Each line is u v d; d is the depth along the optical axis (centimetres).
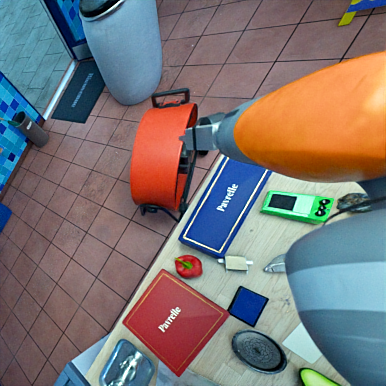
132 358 75.4
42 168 253.8
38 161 261.6
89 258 185.4
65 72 278.6
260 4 159.6
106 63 162.6
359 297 14.4
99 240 184.5
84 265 186.4
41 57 324.4
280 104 23.2
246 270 62.4
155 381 69.9
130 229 171.1
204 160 153.1
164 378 67.7
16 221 255.3
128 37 140.8
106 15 130.3
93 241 187.6
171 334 62.6
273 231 63.1
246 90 149.5
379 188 23.0
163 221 158.1
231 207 61.3
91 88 240.9
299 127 20.8
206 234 63.1
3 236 261.9
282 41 144.8
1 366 209.6
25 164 275.3
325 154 19.5
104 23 135.6
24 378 190.9
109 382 77.6
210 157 151.3
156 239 157.6
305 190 61.5
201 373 63.9
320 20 135.7
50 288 200.7
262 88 144.2
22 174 273.3
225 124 32.4
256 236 65.0
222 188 63.9
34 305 206.2
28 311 208.5
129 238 169.6
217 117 39.0
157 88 191.7
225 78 159.9
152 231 160.8
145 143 109.1
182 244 76.0
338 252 16.0
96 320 167.3
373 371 13.6
